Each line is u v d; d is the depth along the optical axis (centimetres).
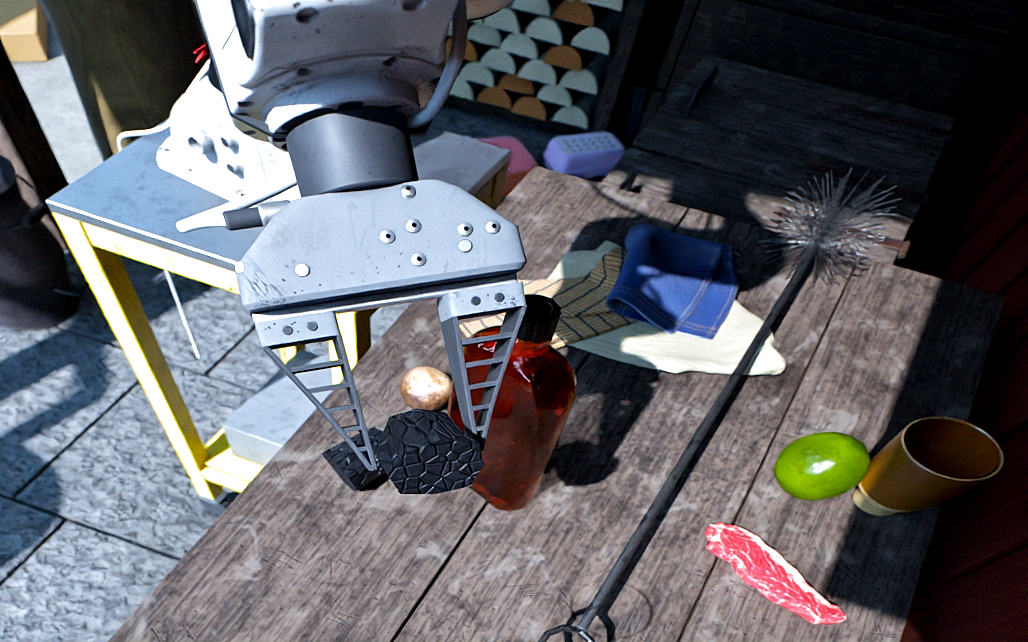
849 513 62.4
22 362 165.6
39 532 145.7
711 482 62.9
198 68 164.4
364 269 29.2
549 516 60.2
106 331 171.5
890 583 59.4
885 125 121.3
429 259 29.5
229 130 72.6
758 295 74.3
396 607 55.5
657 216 79.1
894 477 56.1
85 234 79.6
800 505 62.4
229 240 75.6
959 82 121.9
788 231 70.0
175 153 79.9
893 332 73.1
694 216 79.6
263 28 21.0
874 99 124.8
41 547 144.1
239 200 30.0
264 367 169.2
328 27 21.6
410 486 34.0
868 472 58.7
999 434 65.4
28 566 142.0
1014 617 50.2
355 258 29.0
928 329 73.6
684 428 65.5
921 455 59.8
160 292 178.4
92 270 85.3
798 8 120.6
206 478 132.7
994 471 53.8
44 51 218.5
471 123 218.8
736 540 58.8
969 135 154.8
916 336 73.0
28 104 153.4
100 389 163.4
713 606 57.3
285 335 30.5
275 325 30.3
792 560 59.8
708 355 68.9
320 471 60.9
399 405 64.7
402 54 24.6
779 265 75.7
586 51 195.5
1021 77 140.3
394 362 67.0
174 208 77.3
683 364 67.3
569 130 216.1
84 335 171.3
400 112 27.6
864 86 127.2
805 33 123.2
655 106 142.5
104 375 165.3
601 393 66.8
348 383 32.2
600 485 62.0
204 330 173.5
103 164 80.0
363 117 26.4
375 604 55.5
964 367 71.4
